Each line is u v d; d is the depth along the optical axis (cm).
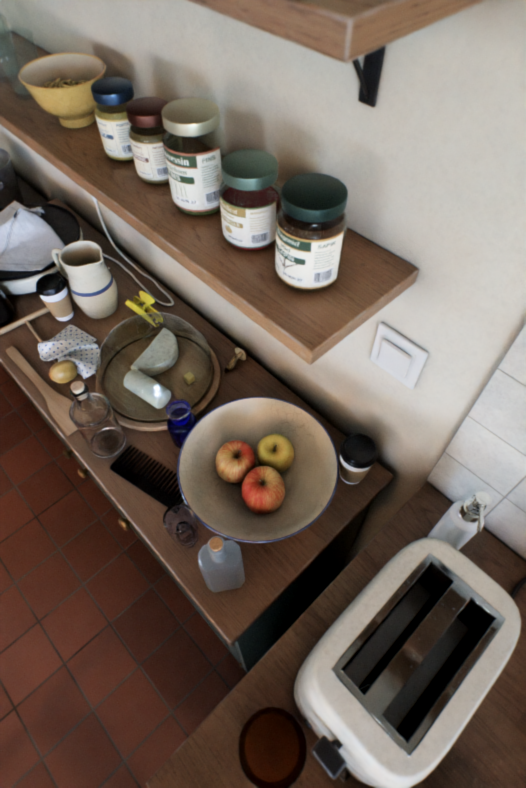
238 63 63.2
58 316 113.8
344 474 87.4
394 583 57.4
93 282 107.4
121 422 97.3
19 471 187.6
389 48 47.5
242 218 57.8
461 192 50.5
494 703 66.4
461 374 65.5
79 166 74.4
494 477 71.6
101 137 73.4
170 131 58.0
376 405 85.2
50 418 99.8
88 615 157.3
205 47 65.9
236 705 66.4
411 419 79.9
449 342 63.8
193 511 80.5
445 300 60.2
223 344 111.3
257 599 79.0
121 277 124.9
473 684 51.5
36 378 105.0
